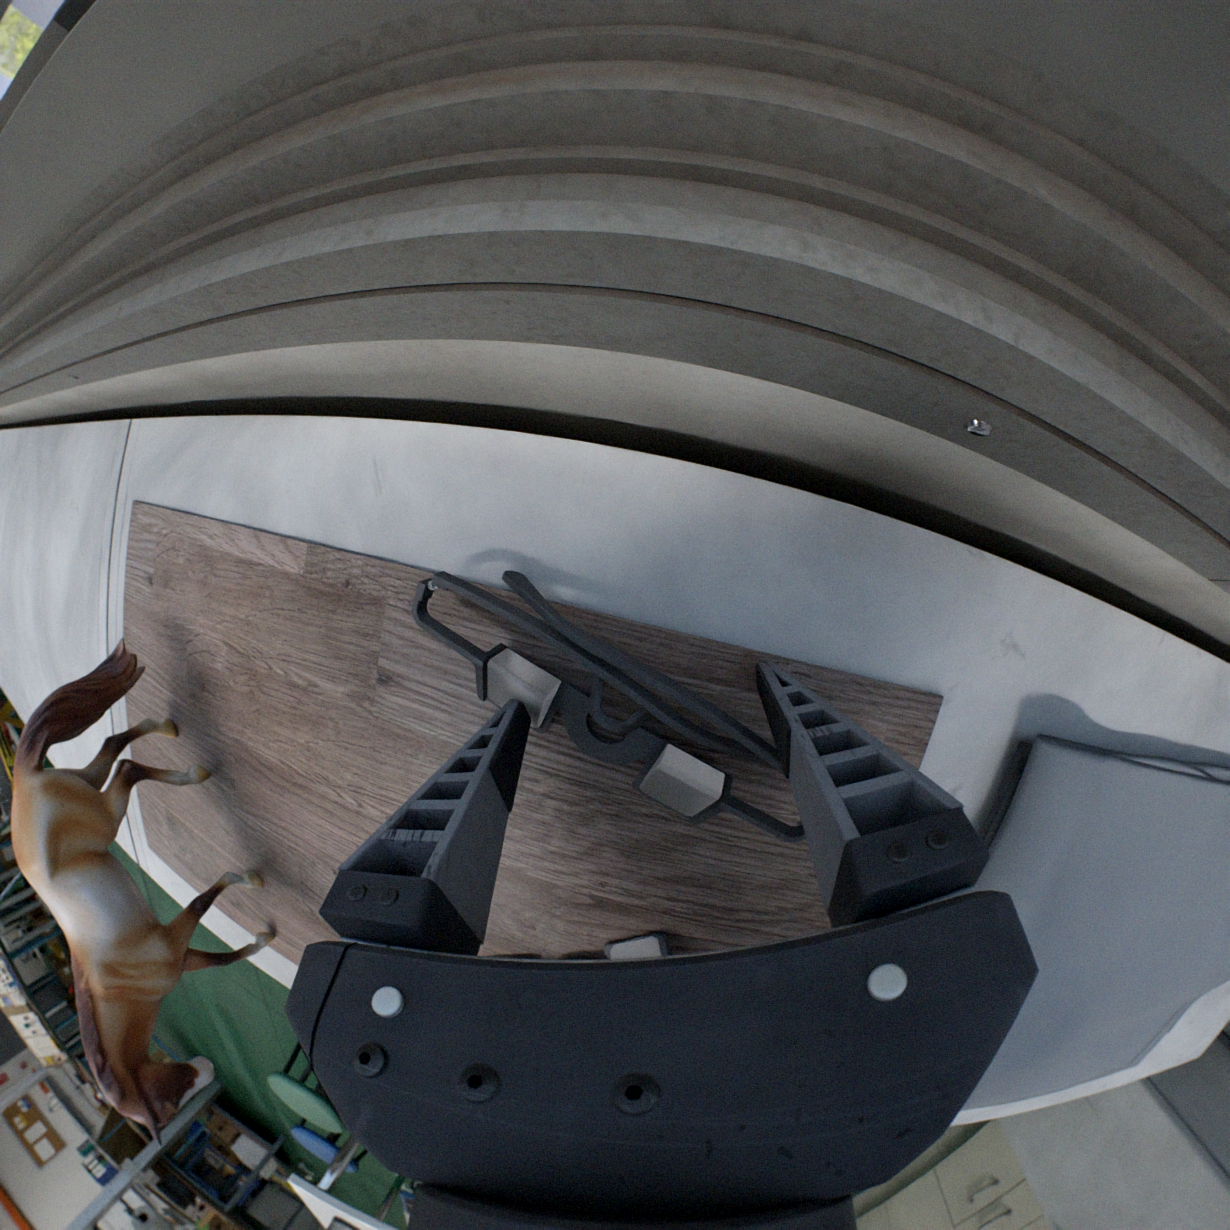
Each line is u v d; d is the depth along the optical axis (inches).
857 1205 35.92
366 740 7.23
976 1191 20.33
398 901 3.02
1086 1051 4.53
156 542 8.04
